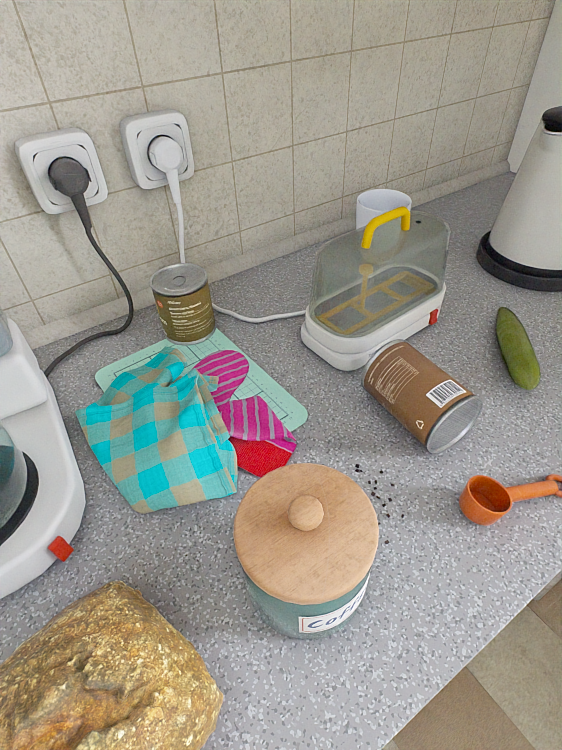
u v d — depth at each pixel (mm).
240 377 562
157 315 670
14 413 471
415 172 877
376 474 462
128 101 530
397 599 375
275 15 568
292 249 792
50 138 490
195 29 527
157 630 311
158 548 412
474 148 937
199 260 711
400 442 490
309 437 499
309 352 601
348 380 561
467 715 1043
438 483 452
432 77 767
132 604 325
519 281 688
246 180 678
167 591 385
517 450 478
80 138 504
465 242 801
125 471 447
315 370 576
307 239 802
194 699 287
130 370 570
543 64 889
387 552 404
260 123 638
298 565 301
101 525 430
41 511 394
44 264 581
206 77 563
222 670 342
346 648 350
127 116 538
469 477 456
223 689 333
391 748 1005
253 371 572
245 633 360
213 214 679
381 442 491
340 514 326
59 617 312
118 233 613
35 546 373
